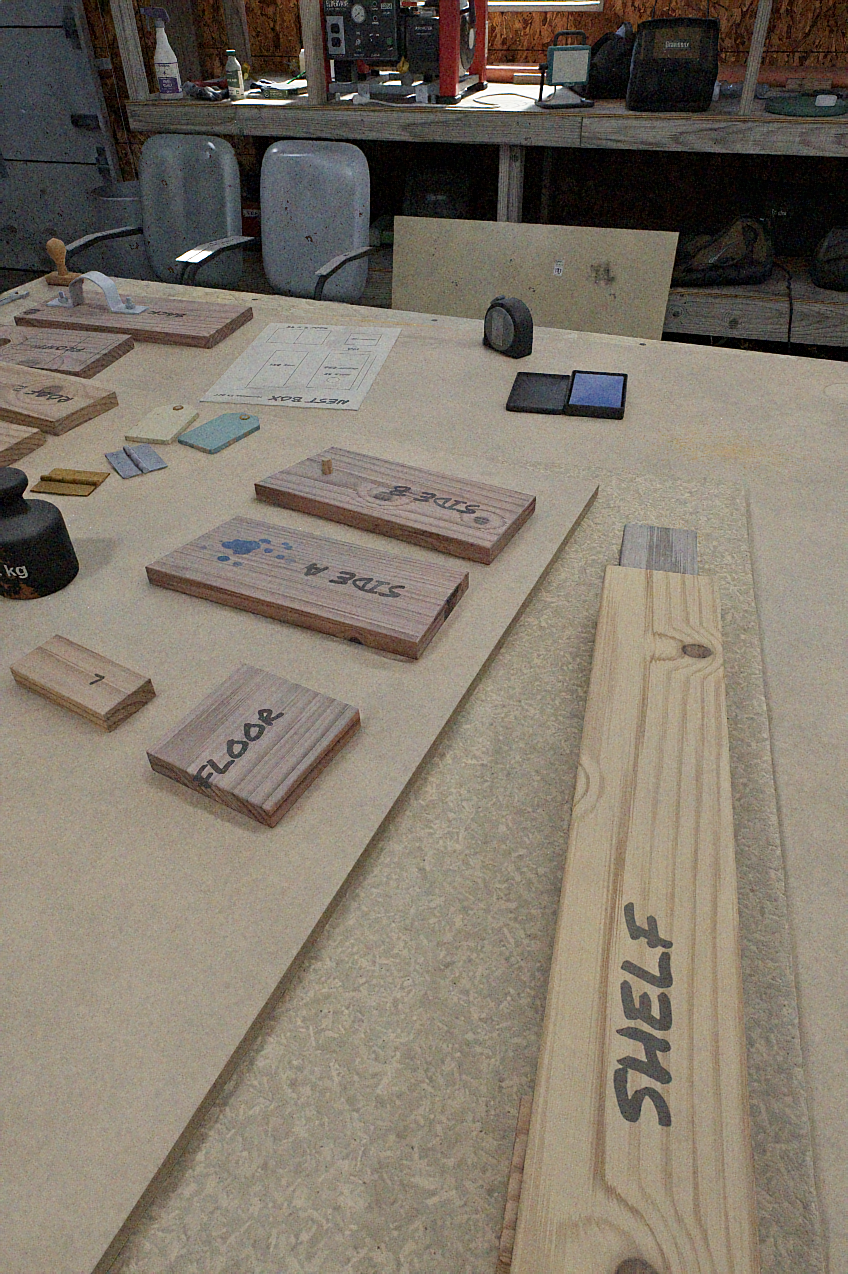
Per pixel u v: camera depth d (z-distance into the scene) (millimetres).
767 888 493
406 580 683
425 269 3224
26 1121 386
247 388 1101
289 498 803
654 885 433
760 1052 420
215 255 2979
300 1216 368
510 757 577
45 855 501
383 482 810
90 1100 393
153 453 901
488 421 1016
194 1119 390
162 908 472
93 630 669
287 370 1147
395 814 537
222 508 814
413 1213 369
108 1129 383
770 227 2990
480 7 3084
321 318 1314
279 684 588
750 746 581
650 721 528
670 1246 310
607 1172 329
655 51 2658
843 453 938
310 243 3136
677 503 838
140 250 4023
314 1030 432
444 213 3248
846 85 3122
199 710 568
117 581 721
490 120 2857
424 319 1339
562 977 393
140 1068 404
